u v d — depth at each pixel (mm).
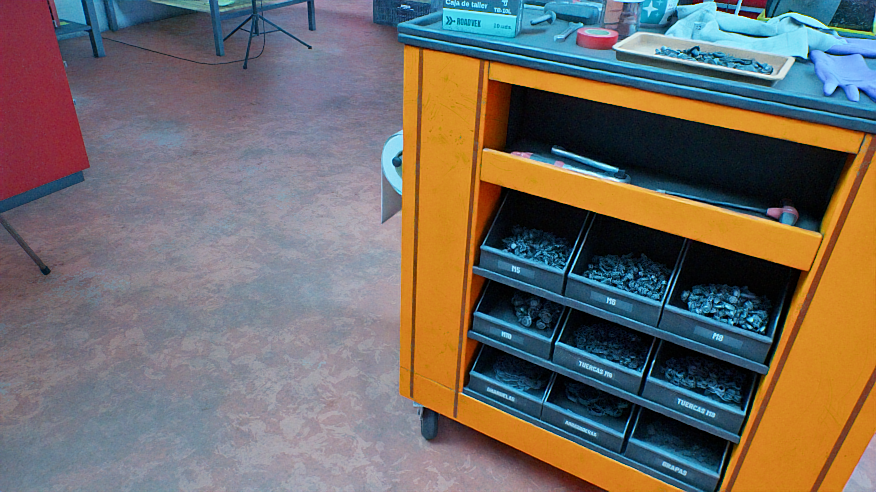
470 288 1188
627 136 1084
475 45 964
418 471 1443
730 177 1028
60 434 1492
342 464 1451
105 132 3047
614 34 982
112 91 3551
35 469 1406
